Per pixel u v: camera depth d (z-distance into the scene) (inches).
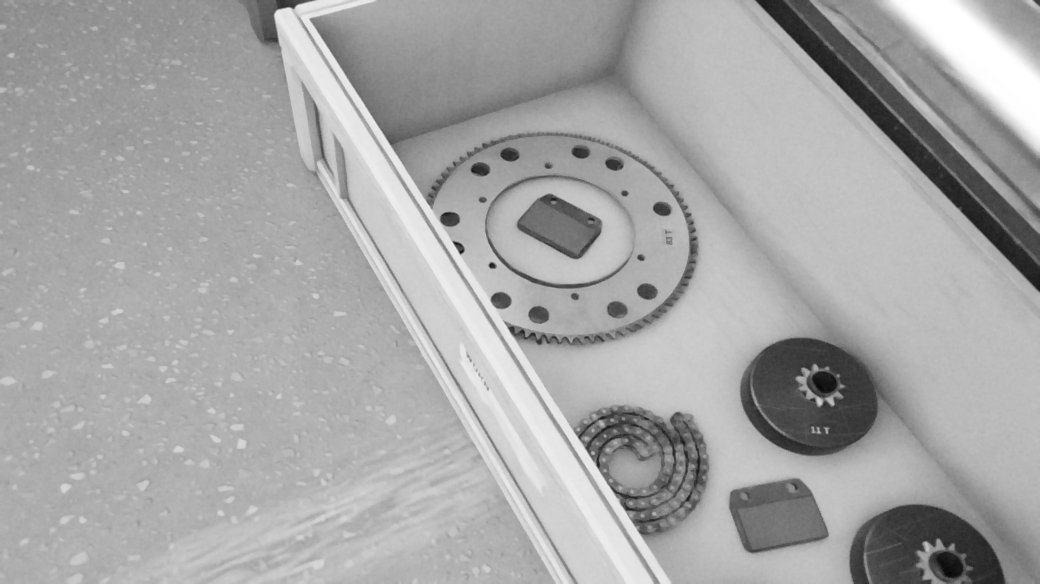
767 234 26.70
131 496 21.95
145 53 29.48
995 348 20.64
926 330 22.41
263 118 28.51
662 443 23.35
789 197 25.04
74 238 25.59
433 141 28.42
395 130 27.65
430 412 23.82
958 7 11.50
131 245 25.64
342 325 24.93
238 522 21.87
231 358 24.11
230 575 21.21
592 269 26.44
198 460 22.57
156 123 28.02
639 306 25.56
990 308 20.28
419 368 24.46
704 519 22.79
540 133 28.60
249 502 22.14
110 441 22.62
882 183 21.64
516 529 22.40
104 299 24.67
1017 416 20.92
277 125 28.42
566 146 28.41
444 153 28.20
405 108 26.91
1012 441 21.39
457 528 22.28
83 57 29.15
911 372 23.57
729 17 24.09
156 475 22.28
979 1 11.44
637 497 22.87
